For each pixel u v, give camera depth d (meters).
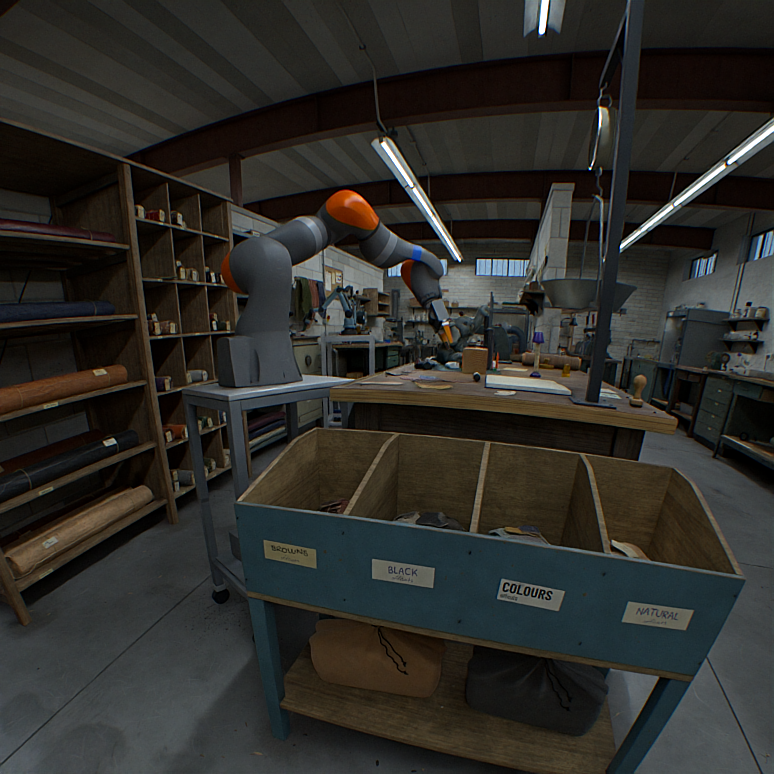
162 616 1.638
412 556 0.707
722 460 3.647
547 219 2.894
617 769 0.753
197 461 1.413
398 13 1.696
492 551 0.649
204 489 1.470
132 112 2.498
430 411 1.053
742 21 1.364
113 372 1.867
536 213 5.313
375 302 6.292
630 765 0.736
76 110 2.322
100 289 1.908
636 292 6.942
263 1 1.579
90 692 1.262
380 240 1.294
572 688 0.865
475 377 1.180
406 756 1.064
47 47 1.647
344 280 5.534
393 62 2.146
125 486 2.307
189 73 2.137
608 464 0.848
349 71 2.247
